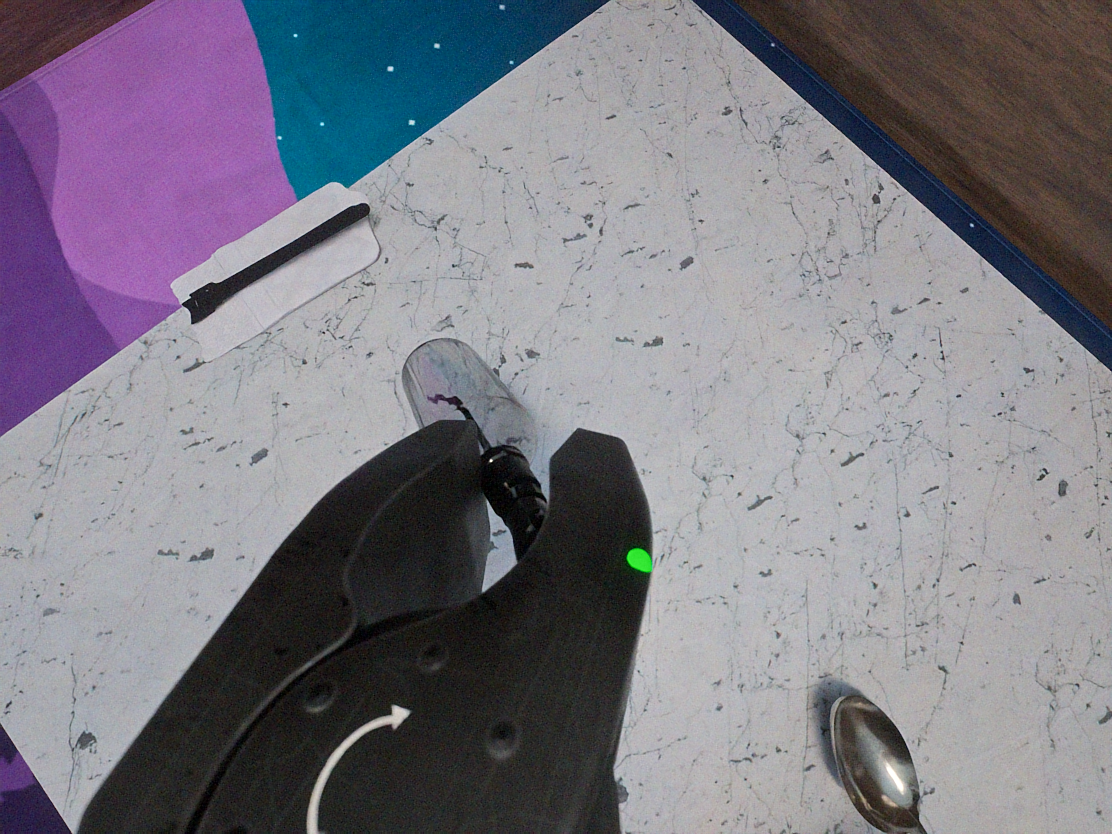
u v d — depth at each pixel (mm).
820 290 340
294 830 51
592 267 337
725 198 352
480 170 349
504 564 294
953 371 332
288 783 54
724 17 388
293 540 87
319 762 56
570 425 313
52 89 349
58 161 338
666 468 310
